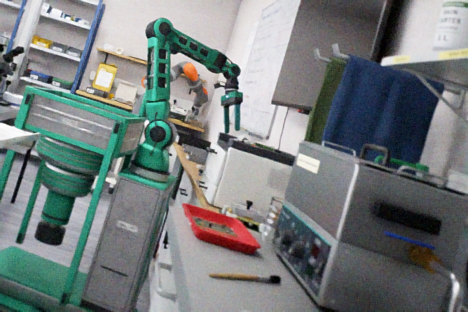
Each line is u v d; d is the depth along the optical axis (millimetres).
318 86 2312
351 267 834
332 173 934
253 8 5329
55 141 2375
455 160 1359
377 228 839
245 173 2026
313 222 951
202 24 6411
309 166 1056
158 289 980
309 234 952
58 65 6366
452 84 1259
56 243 2444
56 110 2319
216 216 1257
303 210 1017
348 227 838
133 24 6405
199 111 6292
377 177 844
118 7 6417
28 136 1519
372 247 837
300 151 1139
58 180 2395
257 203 2019
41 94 2334
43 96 2332
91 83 6354
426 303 832
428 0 1761
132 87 6186
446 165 1390
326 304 830
